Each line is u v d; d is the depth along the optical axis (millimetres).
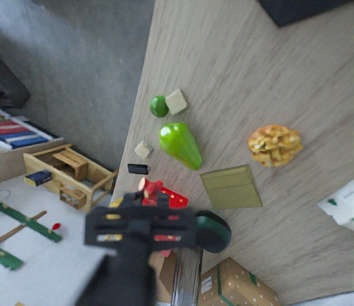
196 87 286
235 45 244
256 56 241
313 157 269
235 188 334
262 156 274
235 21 235
